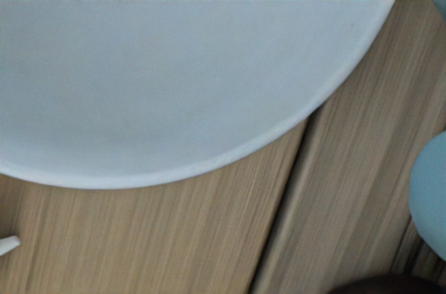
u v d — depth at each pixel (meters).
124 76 0.222
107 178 0.194
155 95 0.219
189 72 0.220
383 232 0.287
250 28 0.217
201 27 0.222
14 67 0.217
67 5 0.223
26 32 0.220
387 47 0.255
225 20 0.220
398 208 0.283
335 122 0.266
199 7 0.223
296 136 0.266
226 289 0.291
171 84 0.220
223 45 0.219
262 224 0.280
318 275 0.293
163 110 0.214
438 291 0.288
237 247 0.284
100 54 0.224
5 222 0.270
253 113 0.200
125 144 0.206
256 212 0.278
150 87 0.220
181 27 0.223
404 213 0.285
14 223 0.271
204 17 0.222
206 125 0.205
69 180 0.193
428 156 0.138
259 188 0.274
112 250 0.279
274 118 0.194
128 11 0.225
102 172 0.196
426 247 0.292
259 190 0.274
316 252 0.288
